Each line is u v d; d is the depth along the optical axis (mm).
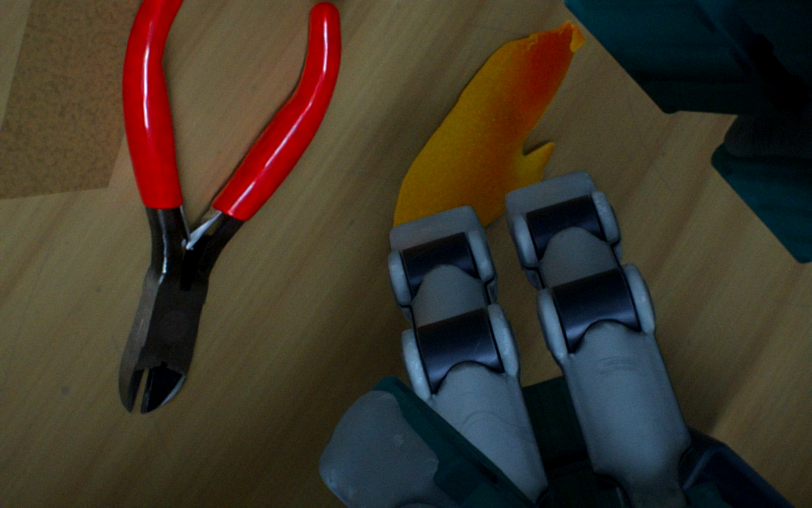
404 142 403
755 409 521
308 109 369
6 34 331
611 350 271
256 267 386
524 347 448
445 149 406
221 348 387
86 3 340
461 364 277
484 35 408
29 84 337
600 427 266
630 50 161
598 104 439
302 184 388
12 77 335
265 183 367
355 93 389
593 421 268
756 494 430
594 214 303
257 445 402
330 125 388
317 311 401
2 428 357
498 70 410
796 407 535
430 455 145
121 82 350
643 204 461
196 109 364
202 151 368
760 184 166
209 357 385
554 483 339
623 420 263
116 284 364
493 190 416
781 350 521
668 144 460
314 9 367
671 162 463
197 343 382
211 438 392
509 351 277
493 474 143
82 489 374
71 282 357
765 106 148
